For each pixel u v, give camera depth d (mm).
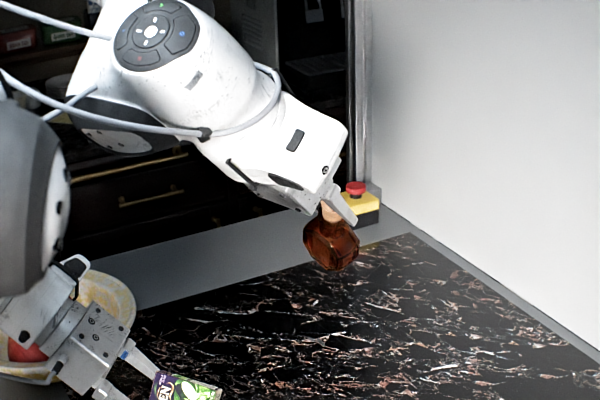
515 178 1396
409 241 1648
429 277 1523
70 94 707
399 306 1440
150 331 1389
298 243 1655
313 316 1421
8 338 1251
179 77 632
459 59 1453
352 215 880
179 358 1319
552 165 1306
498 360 1289
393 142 1709
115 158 2064
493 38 1358
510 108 1365
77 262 941
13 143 401
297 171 712
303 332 1379
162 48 626
